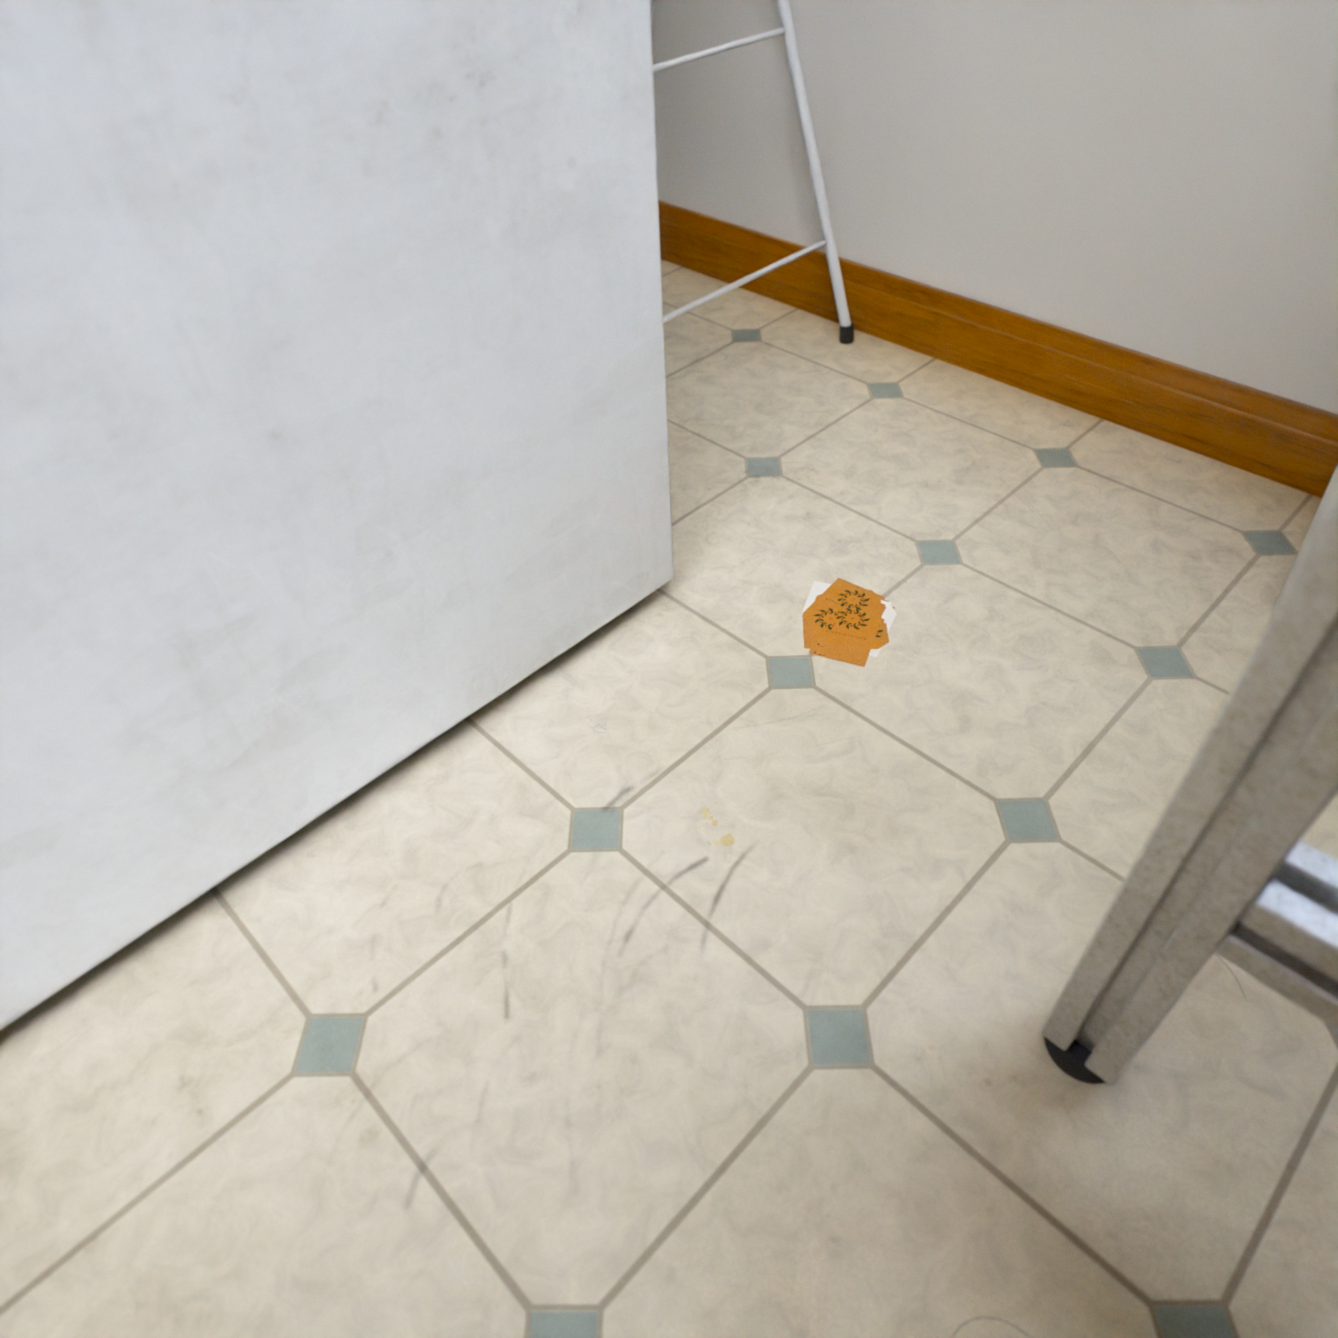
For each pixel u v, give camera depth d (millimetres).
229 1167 547
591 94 562
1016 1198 521
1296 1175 524
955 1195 523
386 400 563
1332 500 740
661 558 844
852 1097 562
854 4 1056
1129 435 1064
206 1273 509
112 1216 531
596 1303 493
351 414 551
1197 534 933
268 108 442
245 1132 561
